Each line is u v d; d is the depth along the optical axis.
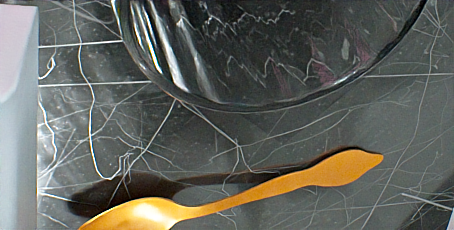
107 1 0.328
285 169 0.402
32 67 0.141
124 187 0.380
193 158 0.382
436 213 0.450
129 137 0.366
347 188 0.420
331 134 0.398
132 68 0.347
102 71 0.344
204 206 0.388
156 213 0.391
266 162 0.396
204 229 0.408
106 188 0.377
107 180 0.375
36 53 0.146
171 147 0.375
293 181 0.403
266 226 0.419
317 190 0.415
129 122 0.362
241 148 0.387
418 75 0.394
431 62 0.392
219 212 0.405
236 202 0.395
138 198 0.386
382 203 0.434
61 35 0.330
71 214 0.380
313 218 0.425
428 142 0.419
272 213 0.415
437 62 0.393
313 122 0.391
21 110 0.129
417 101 0.402
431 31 0.382
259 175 0.399
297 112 0.385
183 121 0.369
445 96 0.406
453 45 0.390
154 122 0.365
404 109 0.403
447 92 0.405
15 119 0.123
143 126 0.365
